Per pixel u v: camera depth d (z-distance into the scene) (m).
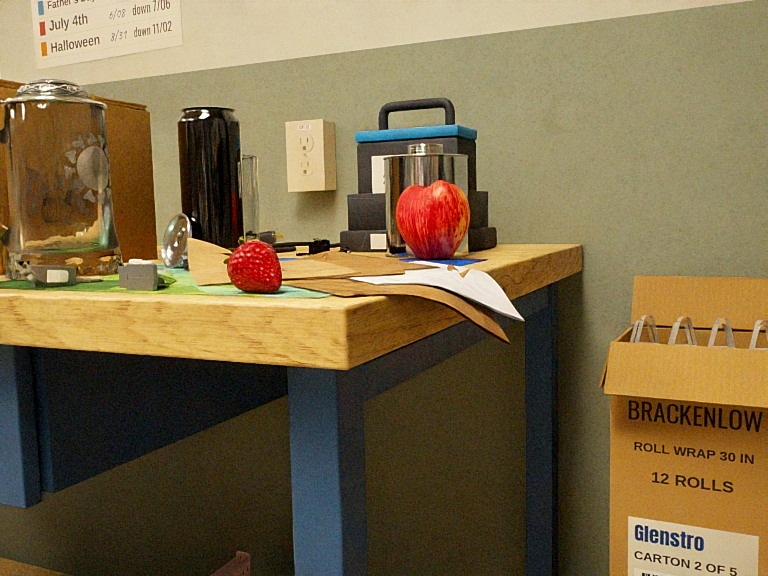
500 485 1.219
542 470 1.114
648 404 0.928
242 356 0.490
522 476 1.202
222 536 1.475
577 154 1.115
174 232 0.811
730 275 1.044
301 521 0.532
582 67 1.099
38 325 0.567
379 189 1.036
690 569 0.925
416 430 1.273
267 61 1.322
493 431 1.215
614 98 1.085
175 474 1.510
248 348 0.487
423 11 1.192
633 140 1.080
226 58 1.358
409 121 1.221
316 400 0.517
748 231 1.029
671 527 0.930
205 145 0.785
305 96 1.297
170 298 0.518
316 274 0.626
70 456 0.681
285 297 0.504
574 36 1.099
